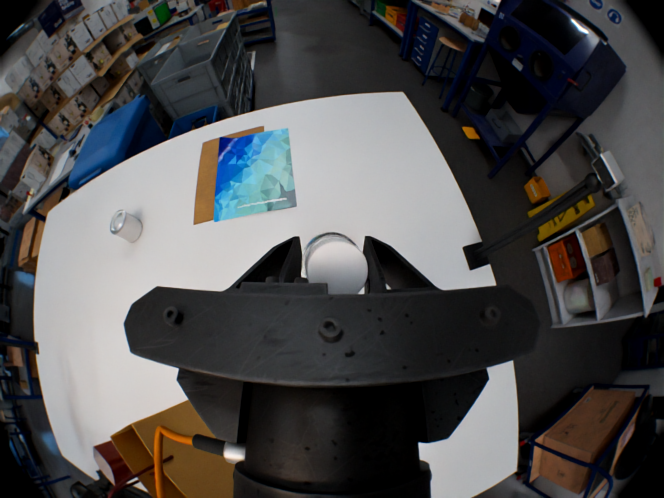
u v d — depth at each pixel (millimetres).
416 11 1546
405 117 639
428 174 565
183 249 505
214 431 50
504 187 1594
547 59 673
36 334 377
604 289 786
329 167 572
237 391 61
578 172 1088
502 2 663
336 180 558
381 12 2269
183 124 1082
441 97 1970
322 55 2255
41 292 445
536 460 660
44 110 712
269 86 2030
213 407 56
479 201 1545
